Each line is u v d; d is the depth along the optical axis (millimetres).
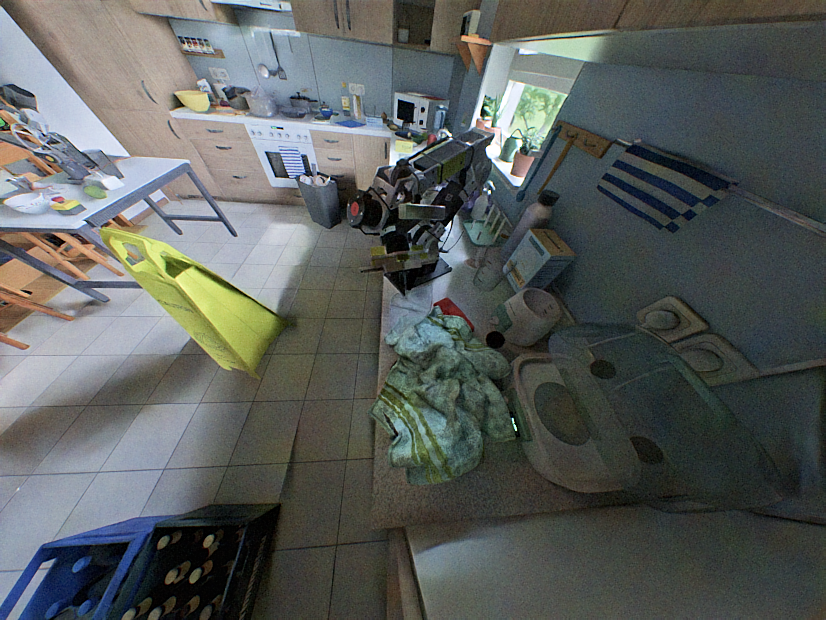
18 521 814
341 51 1861
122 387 1151
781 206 265
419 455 272
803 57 176
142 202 2105
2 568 740
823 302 255
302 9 1476
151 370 1222
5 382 1107
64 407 1066
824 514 250
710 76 351
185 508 890
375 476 371
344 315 1601
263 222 2268
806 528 248
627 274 479
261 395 1198
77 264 1665
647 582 181
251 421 1114
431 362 430
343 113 2213
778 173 287
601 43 287
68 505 857
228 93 1725
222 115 1766
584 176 591
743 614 143
